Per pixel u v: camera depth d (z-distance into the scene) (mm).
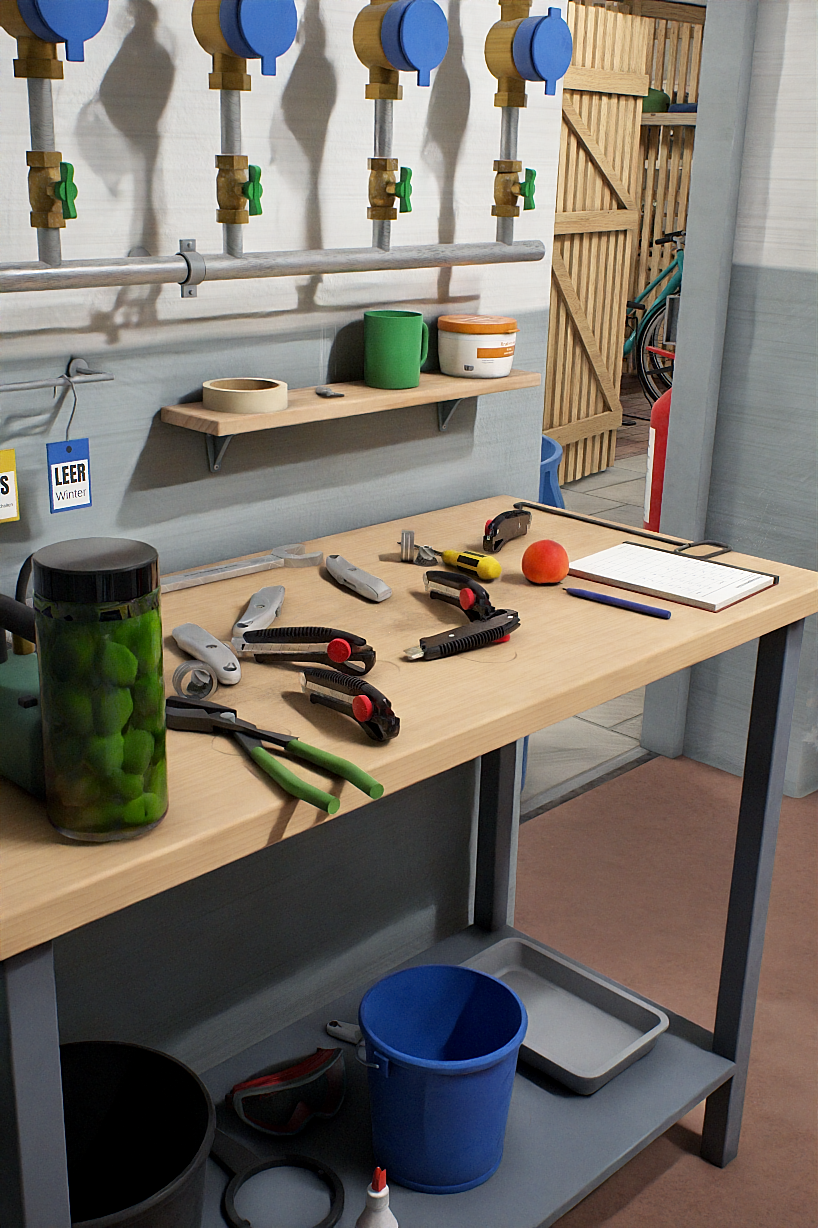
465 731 1212
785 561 2967
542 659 1380
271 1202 1616
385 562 1687
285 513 1752
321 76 1620
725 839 2877
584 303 5592
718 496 3051
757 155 2808
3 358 1417
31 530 1490
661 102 7924
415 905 2157
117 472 1552
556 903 2614
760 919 1827
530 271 1977
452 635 1393
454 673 1337
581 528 1863
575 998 2008
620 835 2881
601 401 5908
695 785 3119
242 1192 1630
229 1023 1913
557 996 2015
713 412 2998
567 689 1311
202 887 1809
